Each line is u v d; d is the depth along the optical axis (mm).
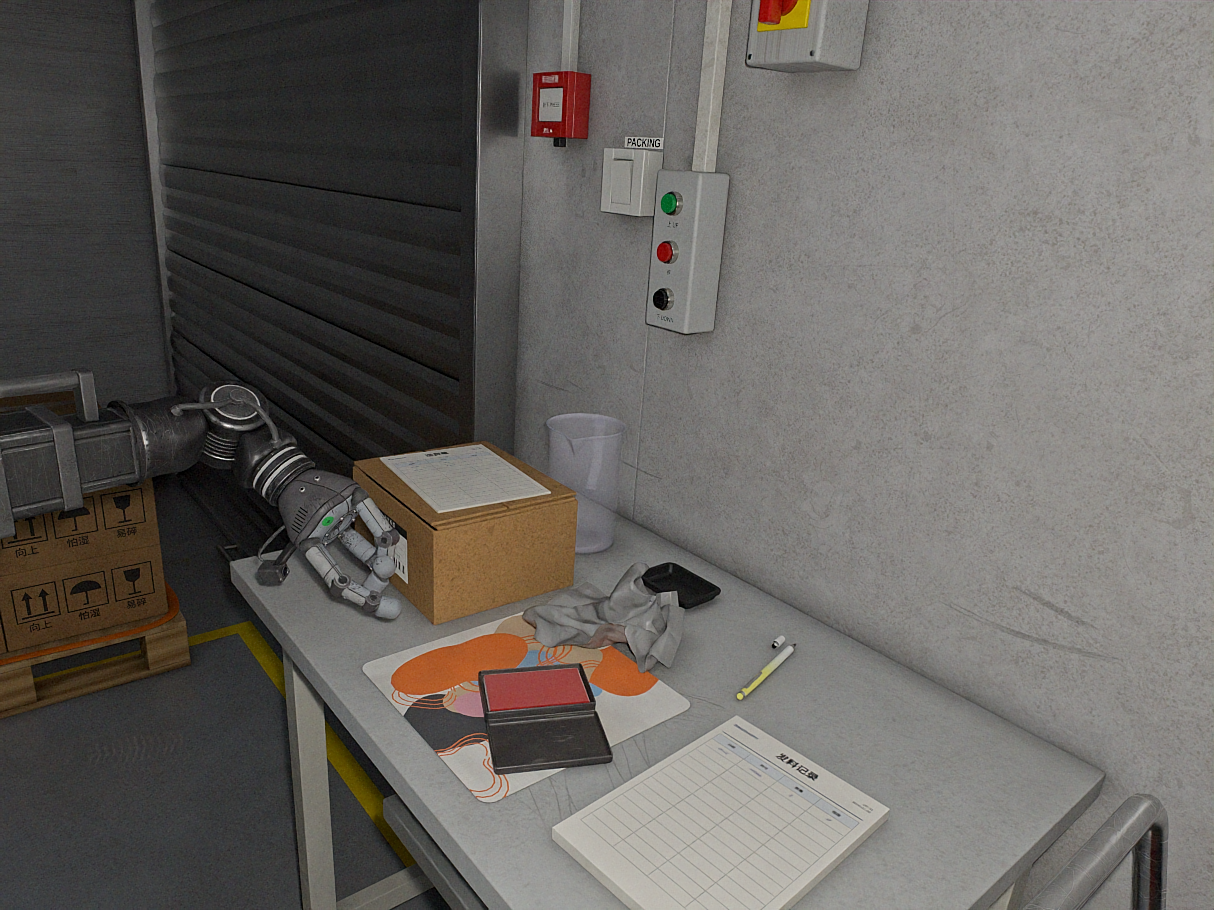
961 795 767
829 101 932
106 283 3360
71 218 3219
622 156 1153
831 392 994
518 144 1376
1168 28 677
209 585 2635
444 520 958
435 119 1523
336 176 1879
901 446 933
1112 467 766
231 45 2302
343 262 1916
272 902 1545
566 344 1381
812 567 1059
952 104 826
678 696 883
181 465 821
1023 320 808
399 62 1580
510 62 1324
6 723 1955
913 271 888
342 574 816
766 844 680
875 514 974
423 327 1668
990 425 850
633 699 873
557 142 1273
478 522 982
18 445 694
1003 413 838
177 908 1517
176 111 2787
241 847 1662
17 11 2928
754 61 911
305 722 1169
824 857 671
